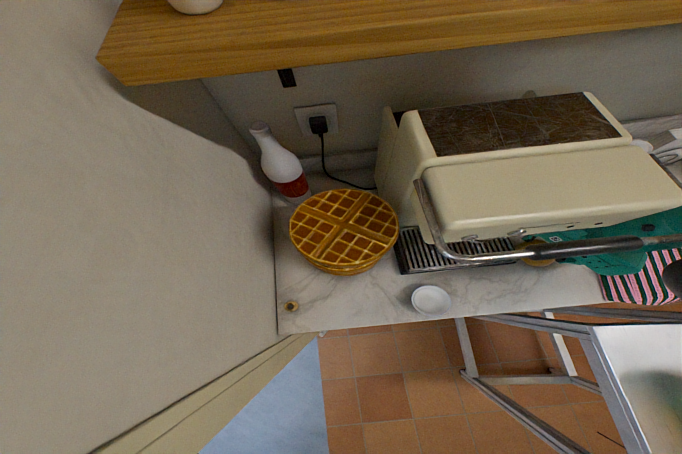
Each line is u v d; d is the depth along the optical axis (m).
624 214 0.257
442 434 1.098
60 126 0.169
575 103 0.302
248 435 1.137
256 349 0.405
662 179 0.252
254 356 0.391
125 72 0.194
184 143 0.310
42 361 0.137
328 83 0.416
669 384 0.445
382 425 1.124
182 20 0.198
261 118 0.478
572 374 1.055
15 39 0.152
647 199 0.243
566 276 0.523
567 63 0.424
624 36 0.385
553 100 0.307
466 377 1.130
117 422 0.170
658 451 0.408
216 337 0.302
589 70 0.443
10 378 0.124
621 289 0.501
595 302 0.498
